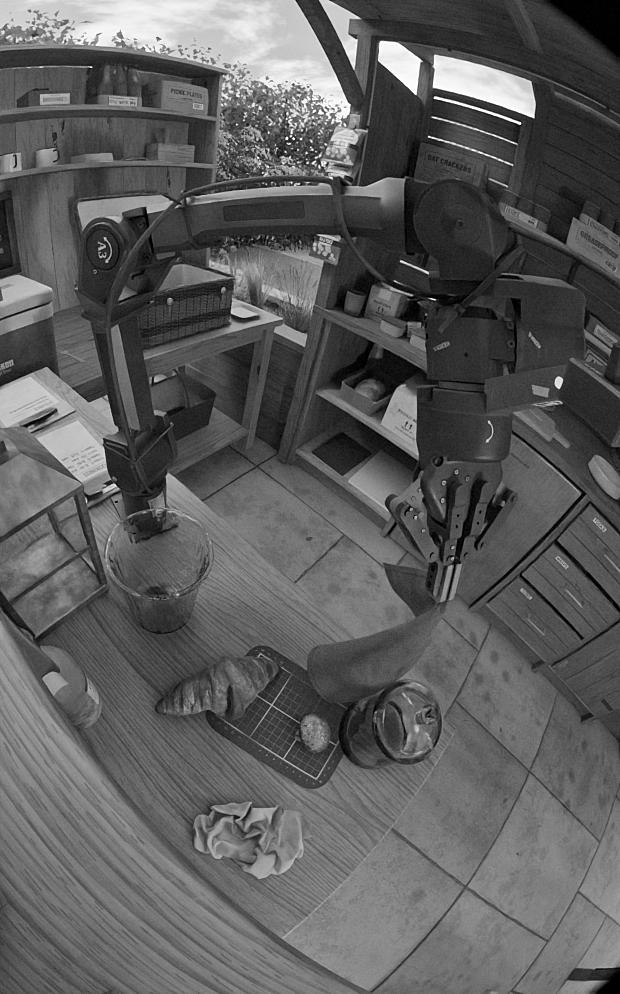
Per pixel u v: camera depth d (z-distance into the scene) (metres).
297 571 1.610
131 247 0.258
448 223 0.138
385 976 0.471
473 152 0.830
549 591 1.066
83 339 1.285
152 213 0.240
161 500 0.546
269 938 0.066
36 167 0.896
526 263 0.977
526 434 0.940
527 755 0.994
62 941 0.060
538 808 0.813
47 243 1.227
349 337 1.572
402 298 1.245
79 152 0.998
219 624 0.495
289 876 0.284
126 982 0.051
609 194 0.415
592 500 0.817
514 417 0.965
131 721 0.406
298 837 0.304
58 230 1.214
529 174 0.677
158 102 0.879
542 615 1.123
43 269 1.300
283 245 8.055
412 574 0.320
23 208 1.050
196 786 0.359
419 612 0.340
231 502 1.847
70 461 0.674
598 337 0.769
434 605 0.293
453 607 1.501
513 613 1.253
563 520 0.945
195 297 1.211
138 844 0.087
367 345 1.765
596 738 0.940
